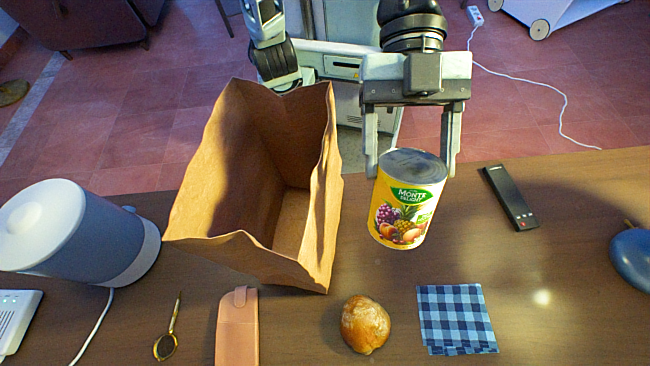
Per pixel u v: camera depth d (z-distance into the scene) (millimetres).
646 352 484
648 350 485
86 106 1764
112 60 1973
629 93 1398
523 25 1717
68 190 490
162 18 2172
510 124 1380
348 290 581
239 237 311
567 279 550
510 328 521
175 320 587
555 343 503
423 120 1446
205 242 302
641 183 627
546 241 588
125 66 1924
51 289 647
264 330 561
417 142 1384
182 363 548
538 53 1592
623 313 515
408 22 259
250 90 418
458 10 1852
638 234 552
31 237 444
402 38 267
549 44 1617
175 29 2080
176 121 1621
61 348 583
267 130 500
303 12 784
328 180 445
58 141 1640
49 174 1525
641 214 595
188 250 328
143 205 731
